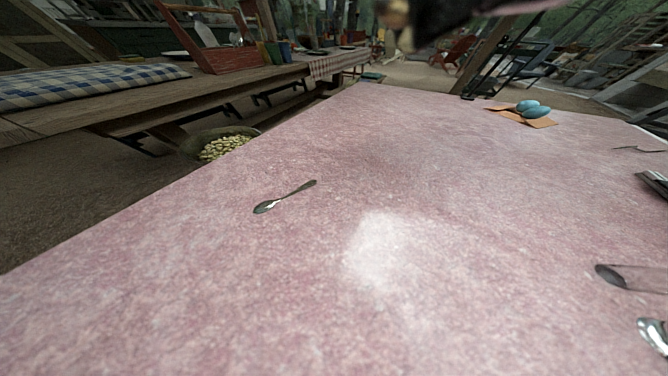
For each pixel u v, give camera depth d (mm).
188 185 294
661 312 184
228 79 679
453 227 253
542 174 357
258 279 192
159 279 188
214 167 332
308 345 154
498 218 268
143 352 147
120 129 509
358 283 193
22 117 378
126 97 491
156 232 228
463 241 236
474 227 254
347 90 754
